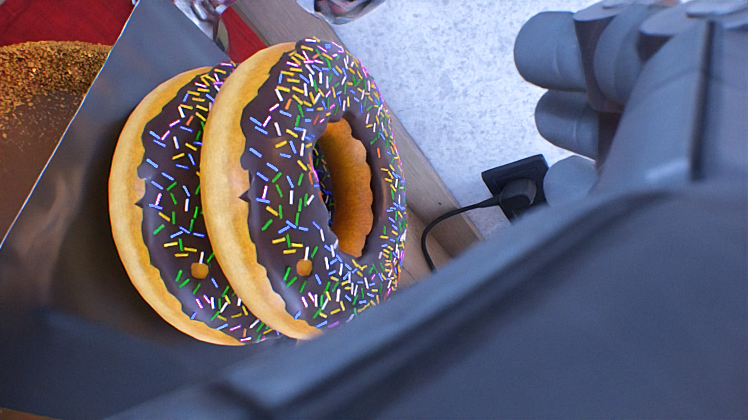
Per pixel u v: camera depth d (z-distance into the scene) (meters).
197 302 0.157
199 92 0.165
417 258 0.692
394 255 0.201
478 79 0.554
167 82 0.170
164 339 0.178
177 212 0.152
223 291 0.163
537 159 0.631
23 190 0.180
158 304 0.158
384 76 0.561
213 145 0.140
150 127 0.154
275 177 0.139
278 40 0.515
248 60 0.157
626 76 0.066
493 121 0.599
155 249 0.149
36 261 0.146
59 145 0.156
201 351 0.191
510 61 0.533
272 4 0.484
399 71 0.554
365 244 0.191
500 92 0.565
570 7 0.481
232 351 0.204
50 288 0.148
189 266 0.154
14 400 0.139
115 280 0.166
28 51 0.186
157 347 0.175
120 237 0.152
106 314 0.162
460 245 0.774
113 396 0.162
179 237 0.152
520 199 0.656
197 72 0.175
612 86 0.072
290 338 0.236
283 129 0.142
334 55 0.168
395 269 0.199
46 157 0.189
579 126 0.113
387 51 0.535
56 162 0.155
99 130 0.167
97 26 0.343
